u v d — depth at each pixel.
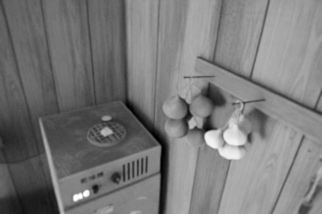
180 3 0.859
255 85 0.633
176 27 0.917
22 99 1.200
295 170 0.603
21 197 1.434
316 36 0.497
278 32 0.568
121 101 1.516
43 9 1.080
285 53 0.564
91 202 1.003
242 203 0.798
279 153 0.635
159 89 1.126
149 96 1.238
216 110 0.813
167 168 1.235
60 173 0.915
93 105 1.426
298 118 0.548
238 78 0.678
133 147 1.073
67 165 0.954
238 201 0.814
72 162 0.971
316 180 0.437
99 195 1.024
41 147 1.366
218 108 0.802
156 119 1.229
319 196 0.563
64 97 1.311
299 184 0.601
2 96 1.145
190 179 1.055
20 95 1.187
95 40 1.265
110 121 1.240
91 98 1.399
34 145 1.339
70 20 1.160
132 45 1.297
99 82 1.381
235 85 0.693
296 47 0.538
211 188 0.932
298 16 0.520
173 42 0.955
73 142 1.081
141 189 1.138
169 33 0.958
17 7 1.027
